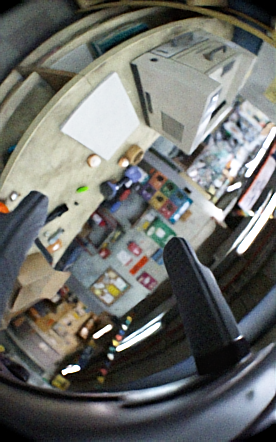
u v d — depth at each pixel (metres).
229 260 1.978
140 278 3.123
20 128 0.473
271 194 1.806
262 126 3.559
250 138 4.546
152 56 0.243
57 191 0.486
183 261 0.081
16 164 0.270
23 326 3.513
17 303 0.542
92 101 0.298
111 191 0.712
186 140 0.488
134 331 2.355
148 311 3.109
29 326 3.640
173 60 0.238
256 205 2.049
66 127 0.307
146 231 3.077
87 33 0.270
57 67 0.353
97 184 0.696
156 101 0.383
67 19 0.250
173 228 2.978
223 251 2.084
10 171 0.267
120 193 3.159
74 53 0.337
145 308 3.120
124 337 2.410
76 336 4.819
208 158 5.866
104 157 0.552
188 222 2.920
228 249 2.023
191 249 0.087
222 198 5.468
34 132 0.253
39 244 0.537
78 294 3.501
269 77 0.365
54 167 0.393
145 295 3.113
